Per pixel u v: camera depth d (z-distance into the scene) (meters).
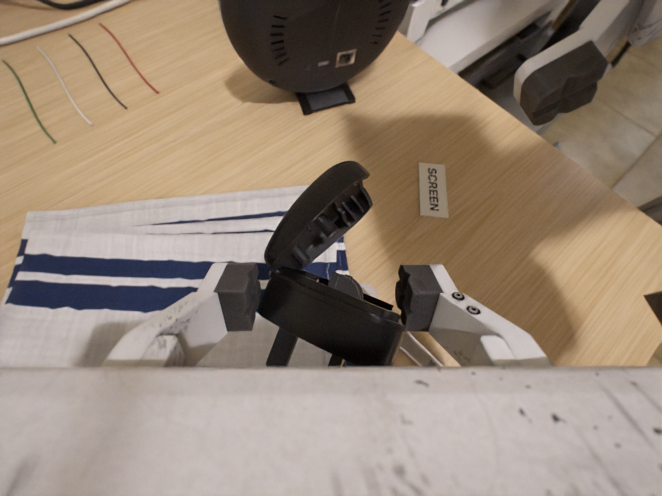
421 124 0.254
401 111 0.259
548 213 0.225
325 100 0.253
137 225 0.203
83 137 0.232
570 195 0.233
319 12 0.182
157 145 0.232
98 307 0.174
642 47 1.504
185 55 0.273
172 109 0.248
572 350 0.186
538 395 0.051
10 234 0.198
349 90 0.260
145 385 0.051
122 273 0.184
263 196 0.216
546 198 0.230
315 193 0.094
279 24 0.180
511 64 0.501
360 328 0.085
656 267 0.212
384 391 0.051
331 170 0.095
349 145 0.242
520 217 0.223
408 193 0.226
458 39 0.387
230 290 0.086
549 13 0.475
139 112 0.245
